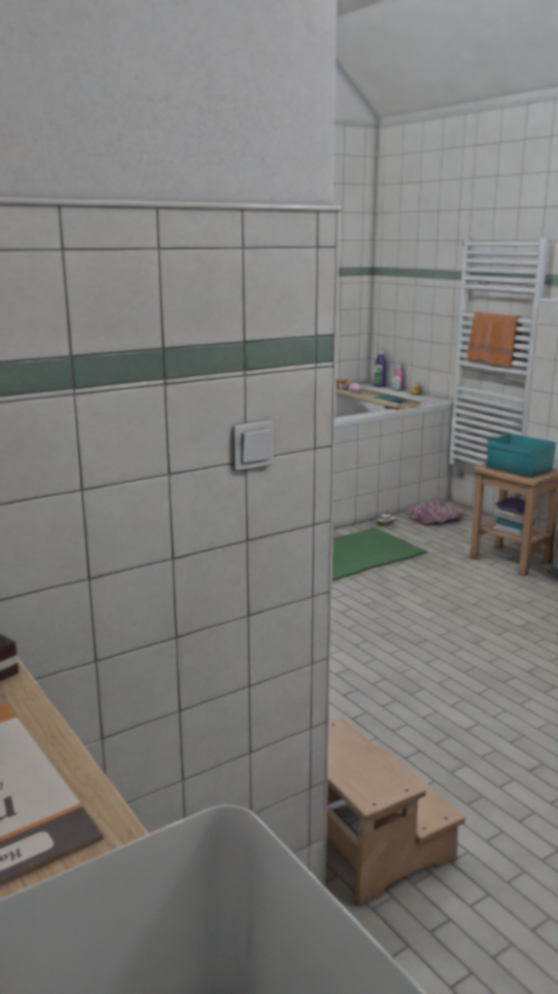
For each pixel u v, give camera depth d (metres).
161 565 1.388
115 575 1.342
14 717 0.836
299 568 1.570
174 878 0.483
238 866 0.499
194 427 1.355
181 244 1.257
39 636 1.291
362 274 4.803
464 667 2.842
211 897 0.502
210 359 1.339
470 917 1.798
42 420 1.203
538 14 3.321
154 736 1.474
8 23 1.048
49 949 0.443
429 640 3.032
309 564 1.582
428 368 4.598
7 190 1.099
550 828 2.068
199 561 1.431
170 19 1.164
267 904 0.480
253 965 0.502
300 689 1.656
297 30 1.282
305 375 1.458
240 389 1.387
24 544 1.237
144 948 0.480
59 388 1.205
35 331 1.164
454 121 4.132
